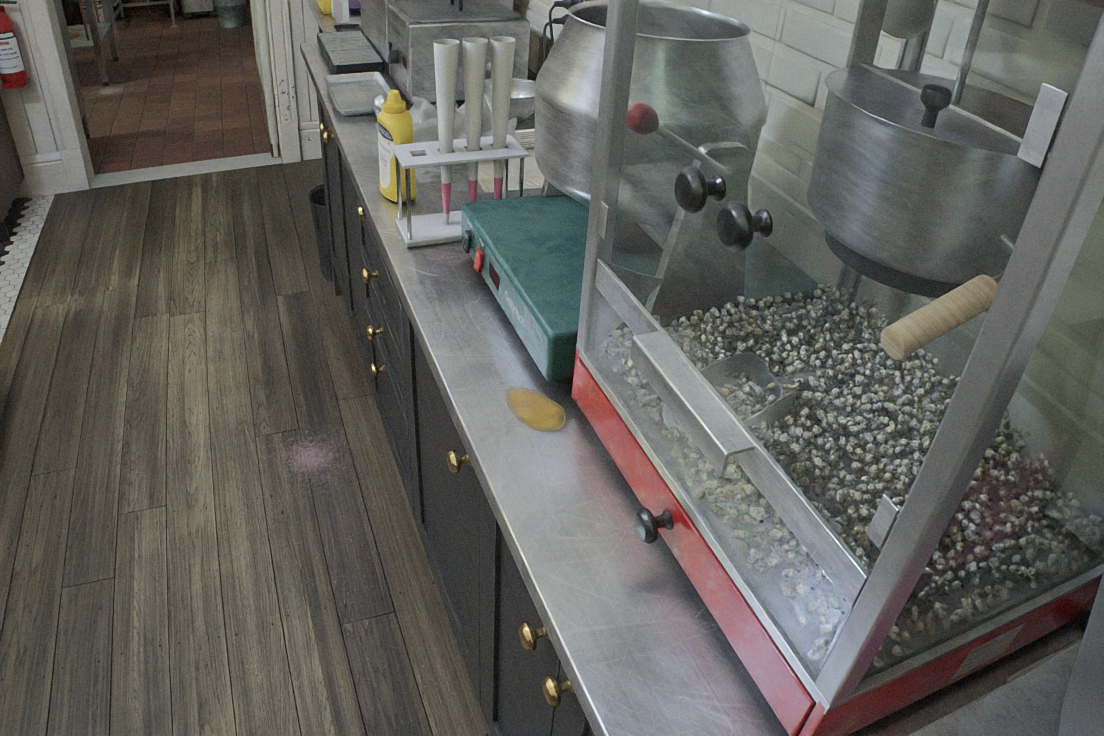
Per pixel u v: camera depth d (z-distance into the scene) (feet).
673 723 2.015
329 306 9.003
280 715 4.933
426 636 5.557
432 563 5.336
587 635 2.233
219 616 5.516
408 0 6.099
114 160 12.286
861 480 2.257
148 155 12.501
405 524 6.419
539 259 3.452
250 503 6.454
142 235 10.176
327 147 7.734
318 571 5.948
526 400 3.091
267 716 4.916
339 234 7.574
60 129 10.681
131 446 6.875
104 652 5.152
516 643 3.465
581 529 2.568
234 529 6.207
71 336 8.191
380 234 4.151
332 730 4.888
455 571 4.651
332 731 4.882
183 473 6.664
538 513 2.613
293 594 5.748
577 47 2.912
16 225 10.263
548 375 3.092
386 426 6.434
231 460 6.849
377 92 6.163
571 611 2.299
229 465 6.796
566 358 3.069
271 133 12.261
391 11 5.969
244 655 5.274
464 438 2.954
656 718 2.026
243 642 5.360
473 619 4.233
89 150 12.623
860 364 2.738
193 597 5.625
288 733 4.835
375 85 6.319
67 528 6.023
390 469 6.927
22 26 9.754
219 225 10.512
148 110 14.388
